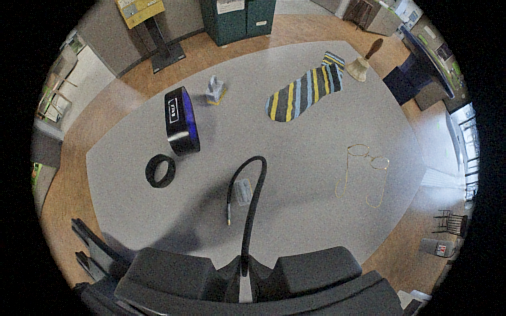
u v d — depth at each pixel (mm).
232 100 290
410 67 765
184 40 1306
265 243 236
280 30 1406
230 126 277
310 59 334
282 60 325
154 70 1157
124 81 1155
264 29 1253
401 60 1713
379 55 1550
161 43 993
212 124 277
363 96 320
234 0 772
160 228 229
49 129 575
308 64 328
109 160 247
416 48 466
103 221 214
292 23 1482
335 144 282
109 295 97
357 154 281
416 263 831
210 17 949
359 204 257
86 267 134
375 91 332
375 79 347
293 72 317
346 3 1334
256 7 924
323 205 255
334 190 262
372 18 1317
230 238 235
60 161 866
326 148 279
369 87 333
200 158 262
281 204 252
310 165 269
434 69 401
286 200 254
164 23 946
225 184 254
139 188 241
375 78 349
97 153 248
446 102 1702
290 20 1505
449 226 615
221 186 253
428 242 760
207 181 254
